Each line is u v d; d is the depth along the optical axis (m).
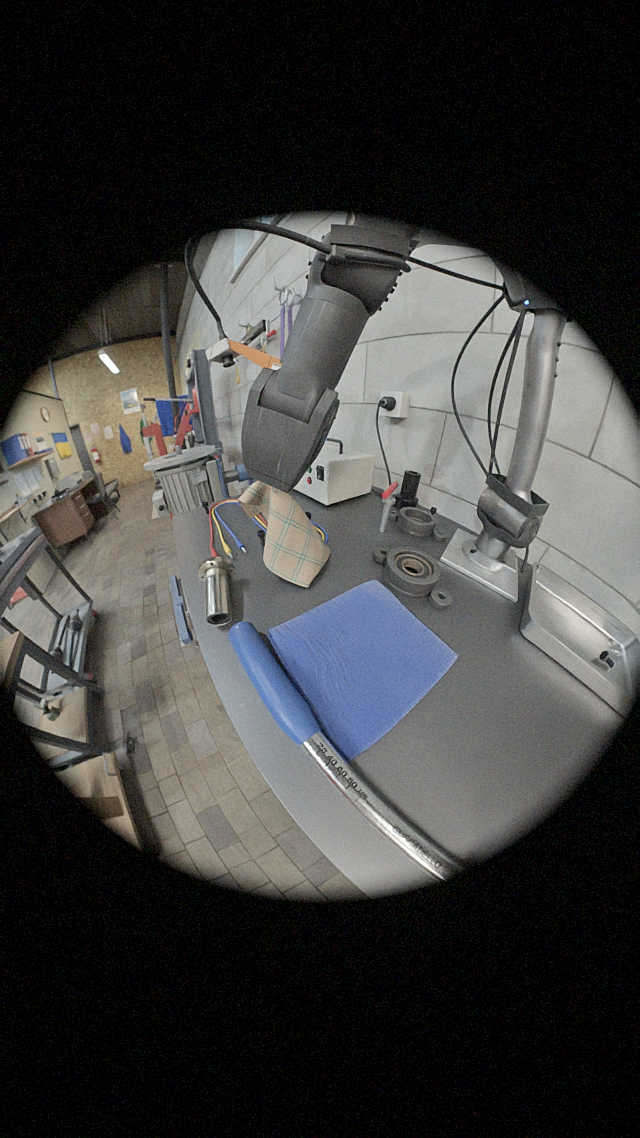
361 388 0.502
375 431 0.544
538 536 0.304
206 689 0.821
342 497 0.489
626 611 0.149
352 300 0.090
